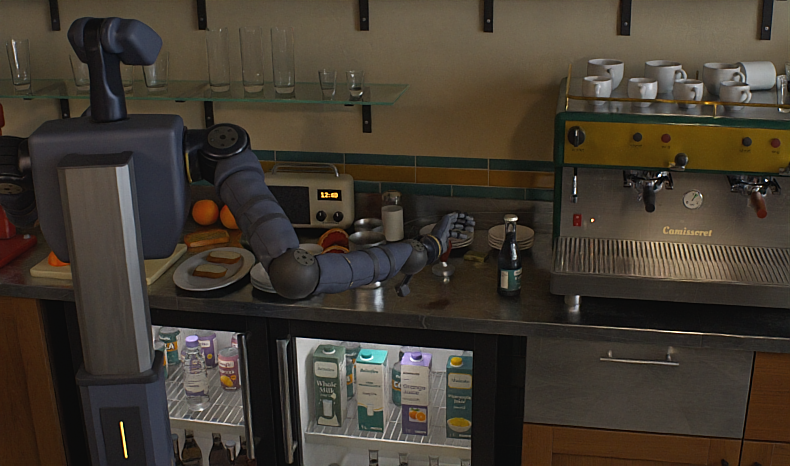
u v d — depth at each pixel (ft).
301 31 8.498
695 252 7.209
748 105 6.506
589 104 6.965
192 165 6.355
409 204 8.779
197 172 6.425
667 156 6.682
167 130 5.986
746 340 6.605
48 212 6.089
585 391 7.062
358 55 8.466
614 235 7.498
